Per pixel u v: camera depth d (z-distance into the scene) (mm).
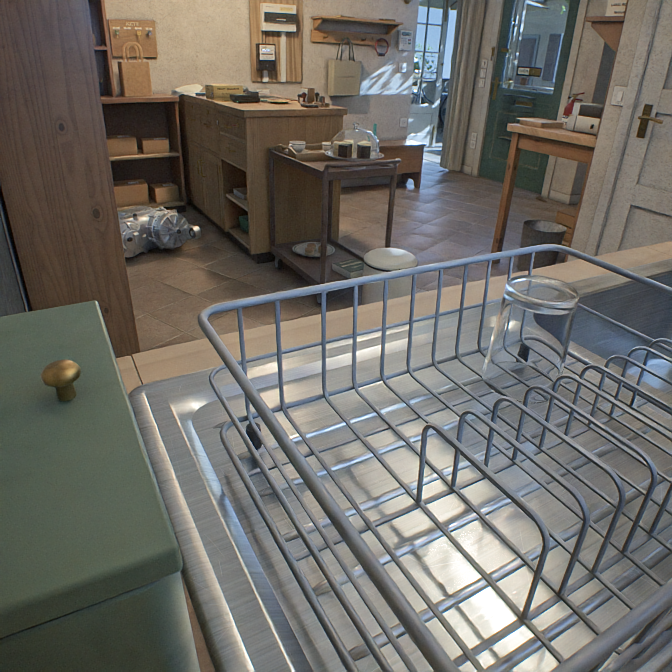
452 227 4105
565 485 256
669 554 336
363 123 5012
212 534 335
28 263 1521
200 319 345
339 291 2909
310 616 294
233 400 477
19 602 135
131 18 3693
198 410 462
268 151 2919
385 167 2491
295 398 484
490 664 271
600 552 286
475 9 5305
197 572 308
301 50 4390
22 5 1239
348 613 218
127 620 157
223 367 387
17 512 162
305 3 4243
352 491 383
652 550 340
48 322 277
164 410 450
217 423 447
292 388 498
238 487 382
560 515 367
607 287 742
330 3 4341
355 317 430
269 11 4069
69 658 152
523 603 304
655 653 253
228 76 4215
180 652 181
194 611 289
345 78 4599
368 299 2400
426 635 159
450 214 4451
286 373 513
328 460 411
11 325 273
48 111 1374
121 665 165
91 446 192
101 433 198
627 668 244
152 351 541
